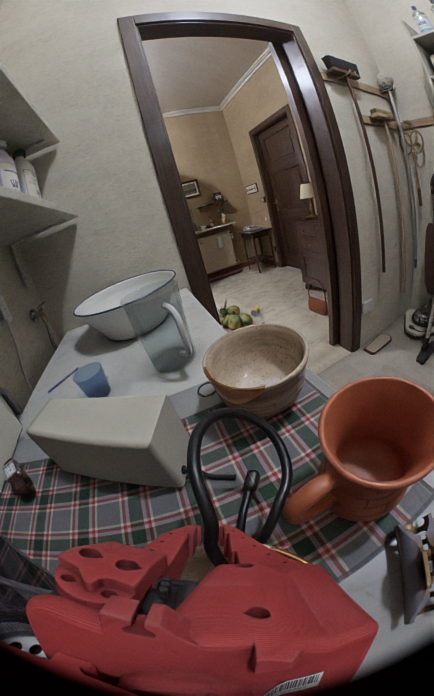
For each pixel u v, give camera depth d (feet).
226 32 2.366
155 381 1.382
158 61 5.396
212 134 11.136
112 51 1.891
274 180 10.084
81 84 1.951
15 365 1.628
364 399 0.466
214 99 9.592
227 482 0.608
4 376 1.415
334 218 4.026
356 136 3.383
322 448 0.357
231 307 8.071
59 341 2.744
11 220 1.251
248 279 11.564
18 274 2.150
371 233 4.067
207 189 11.958
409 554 0.175
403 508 0.325
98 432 0.575
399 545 0.218
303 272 8.353
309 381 0.933
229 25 2.176
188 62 5.882
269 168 9.990
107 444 0.537
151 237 2.853
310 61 2.652
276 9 2.153
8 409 0.921
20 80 1.585
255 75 7.145
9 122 1.204
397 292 4.920
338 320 5.017
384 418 0.450
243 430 0.796
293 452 0.648
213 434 0.812
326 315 6.582
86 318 1.828
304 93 3.144
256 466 0.640
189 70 6.453
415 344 4.150
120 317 1.803
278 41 2.691
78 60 1.788
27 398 1.611
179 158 11.033
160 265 2.985
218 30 2.290
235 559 0.166
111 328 1.881
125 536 0.452
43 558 0.317
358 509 0.329
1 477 0.596
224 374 0.968
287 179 9.188
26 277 2.221
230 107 10.007
